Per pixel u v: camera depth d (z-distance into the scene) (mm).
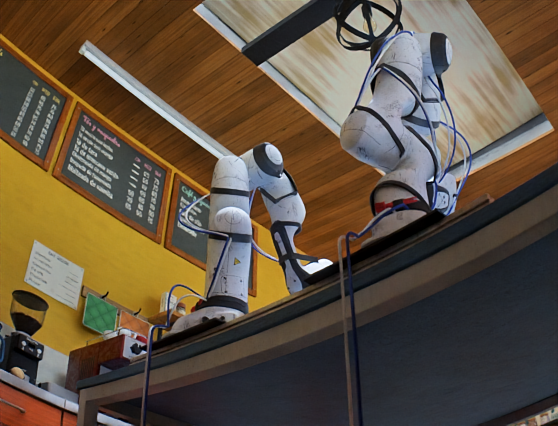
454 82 3275
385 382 1268
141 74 3060
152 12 2788
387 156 1233
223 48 2932
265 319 1041
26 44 2930
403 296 878
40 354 1810
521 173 3559
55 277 2391
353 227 3958
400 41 1388
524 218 791
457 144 3602
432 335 1089
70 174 2817
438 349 1144
